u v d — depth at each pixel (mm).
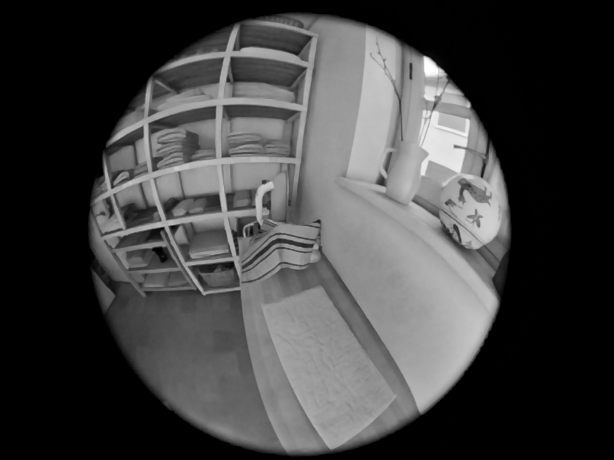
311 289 386
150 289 720
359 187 363
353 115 333
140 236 589
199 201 754
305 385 168
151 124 245
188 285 955
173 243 653
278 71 427
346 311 334
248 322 279
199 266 988
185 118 426
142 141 368
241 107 493
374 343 248
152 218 549
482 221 78
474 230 99
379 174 502
